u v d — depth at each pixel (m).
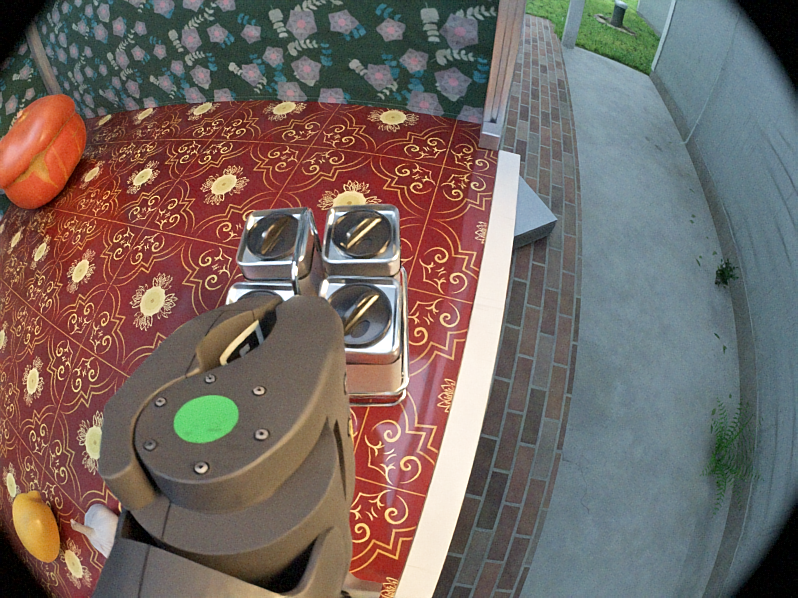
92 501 0.246
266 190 0.433
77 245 0.413
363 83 0.481
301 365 0.104
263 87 0.520
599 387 1.163
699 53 1.473
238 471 0.067
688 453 0.996
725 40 1.056
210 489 0.064
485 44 0.376
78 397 0.303
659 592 0.723
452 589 0.865
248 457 0.071
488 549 0.927
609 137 1.864
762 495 0.642
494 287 0.364
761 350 0.979
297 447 0.082
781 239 0.898
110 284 0.375
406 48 0.413
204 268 0.380
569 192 1.611
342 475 0.130
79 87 0.534
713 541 0.769
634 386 1.153
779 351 0.840
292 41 0.432
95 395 0.306
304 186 0.434
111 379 0.316
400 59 0.431
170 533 0.060
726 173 1.390
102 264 0.392
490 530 0.958
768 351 0.926
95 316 0.354
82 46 0.418
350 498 0.140
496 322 0.346
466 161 0.450
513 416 1.135
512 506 0.991
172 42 0.440
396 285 0.224
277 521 0.069
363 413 0.305
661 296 1.330
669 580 0.740
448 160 0.451
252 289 0.225
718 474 0.866
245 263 0.231
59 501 0.236
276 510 0.072
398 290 0.220
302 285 0.253
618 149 1.809
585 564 0.858
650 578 0.770
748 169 1.157
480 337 0.339
